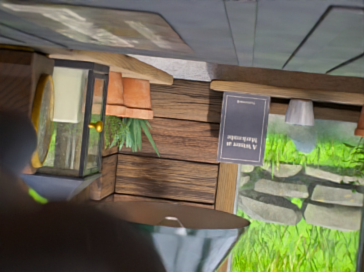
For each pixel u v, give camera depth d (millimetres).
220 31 314
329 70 492
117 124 1466
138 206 783
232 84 2025
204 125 2195
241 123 2096
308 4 213
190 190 2205
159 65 2200
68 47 542
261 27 284
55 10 293
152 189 2214
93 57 1004
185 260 664
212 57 488
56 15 312
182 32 336
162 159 2209
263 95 2091
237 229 673
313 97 2009
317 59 414
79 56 958
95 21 320
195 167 2202
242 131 2096
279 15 243
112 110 1390
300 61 420
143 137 2211
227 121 2097
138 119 1736
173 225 784
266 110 2092
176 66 2196
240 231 680
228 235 667
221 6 236
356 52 347
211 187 2200
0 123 98
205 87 2192
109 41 431
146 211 785
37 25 379
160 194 2213
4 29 407
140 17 286
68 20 328
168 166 2208
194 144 2199
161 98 2203
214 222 773
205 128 2195
